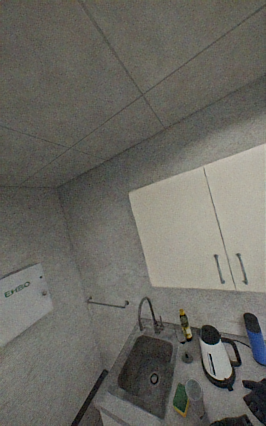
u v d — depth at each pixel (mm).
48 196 1577
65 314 1450
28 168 1044
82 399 1406
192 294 1057
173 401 686
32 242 1341
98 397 803
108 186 1314
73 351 1435
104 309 1550
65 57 431
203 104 833
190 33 454
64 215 1687
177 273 745
